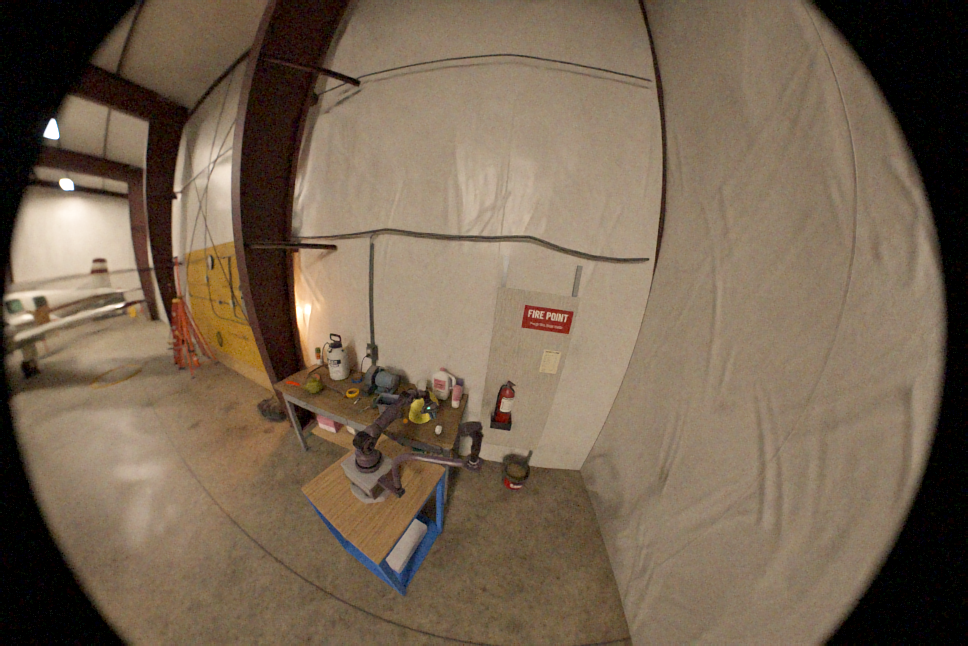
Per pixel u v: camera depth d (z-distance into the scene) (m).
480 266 1.466
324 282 1.716
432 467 0.938
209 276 2.062
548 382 1.578
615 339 1.442
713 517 0.432
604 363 1.507
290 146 1.207
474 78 1.064
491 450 1.925
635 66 0.772
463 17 0.815
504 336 1.533
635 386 1.336
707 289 0.776
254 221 1.156
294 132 1.174
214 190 1.693
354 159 1.380
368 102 1.208
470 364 1.690
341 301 1.735
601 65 0.847
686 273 0.938
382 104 1.203
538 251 1.378
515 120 1.139
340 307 1.755
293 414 1.496
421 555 0.914
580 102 1.001
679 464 0.752
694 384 0.805
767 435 0.349
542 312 1.439
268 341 1.509
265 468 1.259
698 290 0.841
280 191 1.303
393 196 1.435
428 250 1.493
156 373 1.536
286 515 0.963
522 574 0.896
